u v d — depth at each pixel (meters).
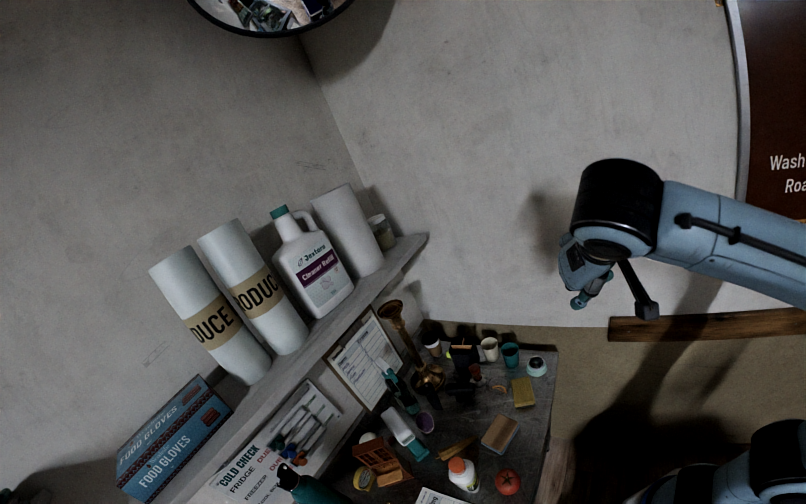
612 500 0.672
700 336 0.451
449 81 0.527
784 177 0.211
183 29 0.366
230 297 0.480
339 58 0.618
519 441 0.532
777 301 0.292
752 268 0.096
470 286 0.838
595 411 0.834
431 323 1.057
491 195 0.635
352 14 0.524
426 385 0.664
